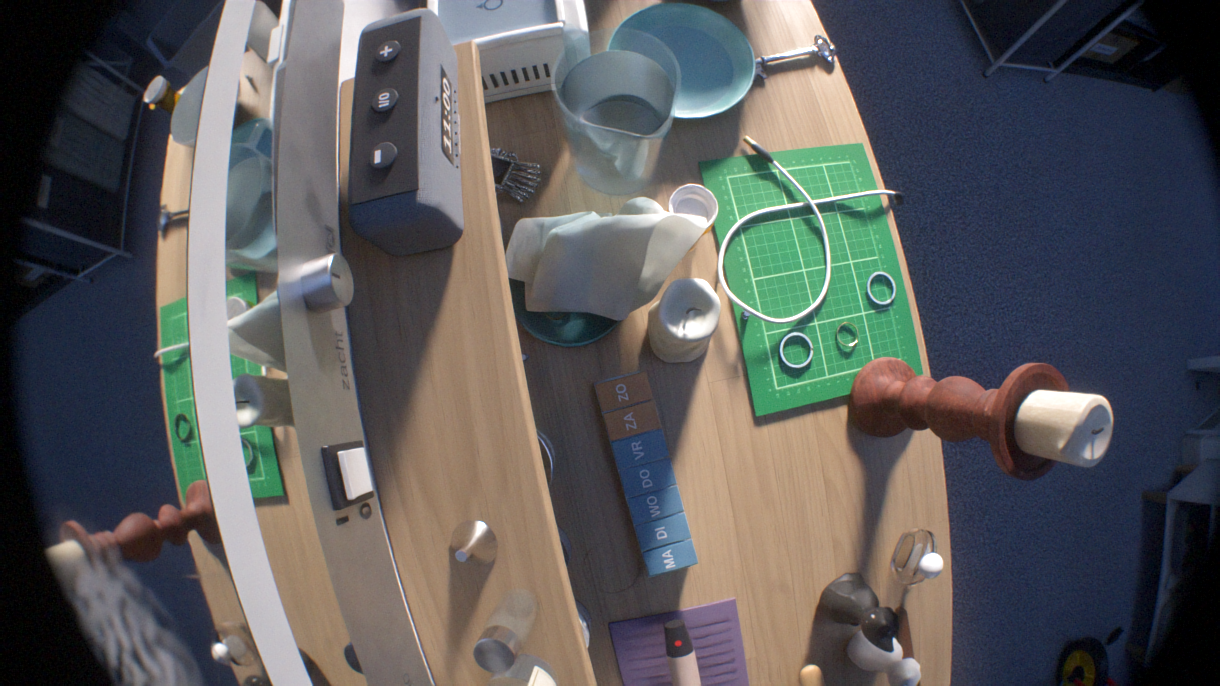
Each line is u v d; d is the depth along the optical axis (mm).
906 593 479
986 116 1316
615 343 503
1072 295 1267
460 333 335
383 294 337
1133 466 1216
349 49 373
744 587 482
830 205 511
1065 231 1285
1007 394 266
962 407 336
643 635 474
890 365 484
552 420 496
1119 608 1166
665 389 499
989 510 1213
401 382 332
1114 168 1310
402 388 332
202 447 131
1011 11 1093
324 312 231
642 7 536
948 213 1286
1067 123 1322
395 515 324
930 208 1287
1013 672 1160
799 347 499
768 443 494
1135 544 1189
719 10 536
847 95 527
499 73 467
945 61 1332
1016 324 1259
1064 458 223
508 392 331
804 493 490
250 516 148
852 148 517
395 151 270
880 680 469
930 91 1321
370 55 278
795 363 497
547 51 446
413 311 336
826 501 489
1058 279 1271
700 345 467
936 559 415
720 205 511
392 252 319
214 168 153
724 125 522
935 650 471
